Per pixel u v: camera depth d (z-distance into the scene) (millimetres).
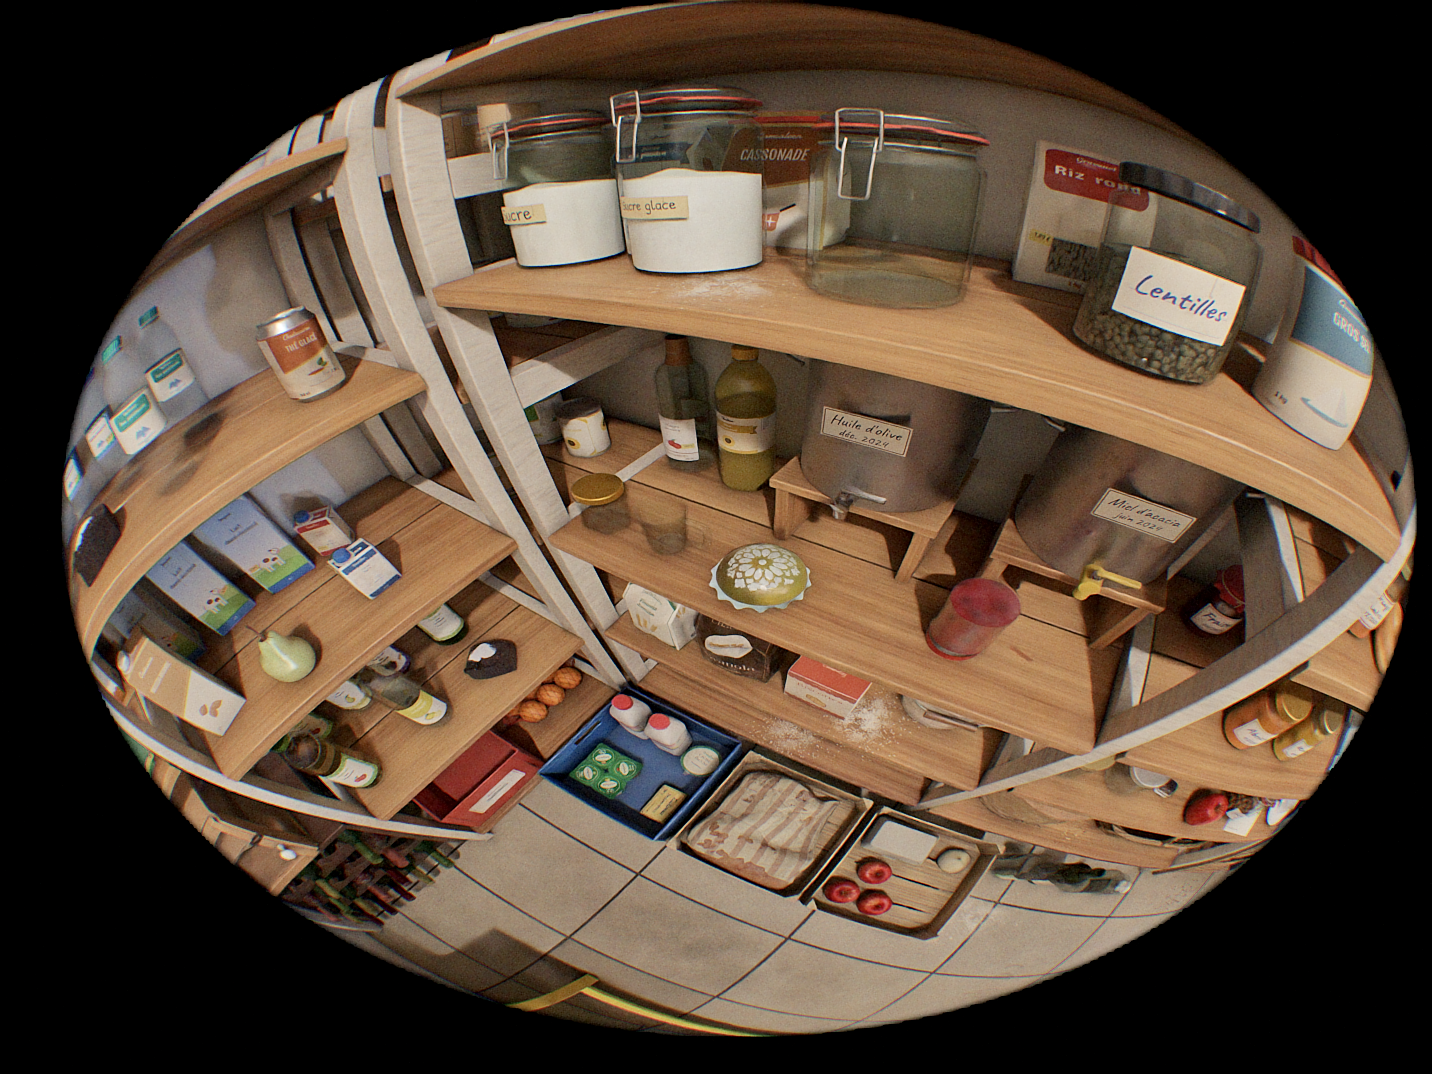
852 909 839
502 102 305
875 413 453
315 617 573
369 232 326
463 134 439
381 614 582
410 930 711
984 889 877
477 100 273
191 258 319
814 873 884
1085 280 331
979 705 501
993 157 353
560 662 937
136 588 395
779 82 364
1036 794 623
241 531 520
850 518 734
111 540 257
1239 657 289
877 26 134
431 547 677
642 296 307
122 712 218
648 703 1210
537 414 877
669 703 1355
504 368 517
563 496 814
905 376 251
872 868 881
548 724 1205
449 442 548
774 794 1014
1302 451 173
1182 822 518
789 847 936
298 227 432
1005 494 683
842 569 660
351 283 583
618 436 947
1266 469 173
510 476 633
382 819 645
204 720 382
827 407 474
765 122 345
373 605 593
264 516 549
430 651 935
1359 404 143
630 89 382
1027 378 217
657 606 864
